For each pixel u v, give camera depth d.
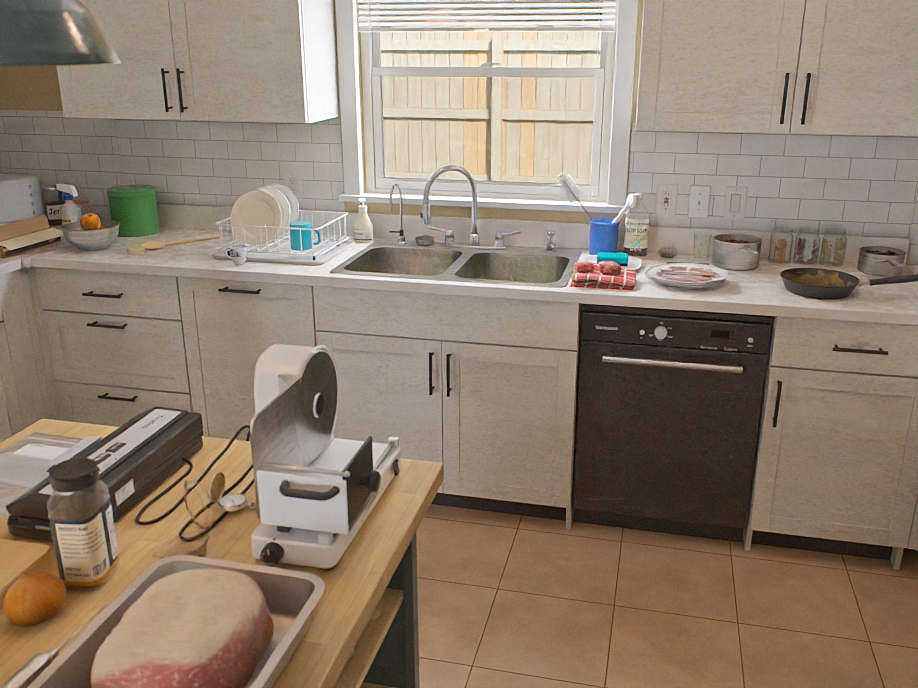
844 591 2.775
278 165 3.558
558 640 2.549
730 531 3.041
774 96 2.737
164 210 3.731
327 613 1.221
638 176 3.235
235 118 3.187
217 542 1.394
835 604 2.711
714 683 2.378
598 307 2.804
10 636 1.174
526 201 3.361
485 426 3.042
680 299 2.708
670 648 2.515
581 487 3.028
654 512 2.993
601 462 2.979
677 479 2.933
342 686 1.462
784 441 2.805
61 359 3.372
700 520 2.962
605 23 3.102
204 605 1.051
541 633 2.579
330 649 1.148
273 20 3.042
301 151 3.515
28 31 0.999
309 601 1.142
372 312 2.992
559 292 2.792
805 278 2.875
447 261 3.346
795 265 3.108
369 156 3.513
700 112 2.811
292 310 3.072
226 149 3.589
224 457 1.678
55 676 1.016
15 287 3.224
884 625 2.614
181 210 3.711
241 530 1.428
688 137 3.148
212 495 1.487
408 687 1.779
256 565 1.220
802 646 2.523
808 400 2.743
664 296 2.732
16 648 1.151
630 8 3.043
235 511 1.485
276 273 3.011
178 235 3.593
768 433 2.800
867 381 2.672
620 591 2.776
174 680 0.964
